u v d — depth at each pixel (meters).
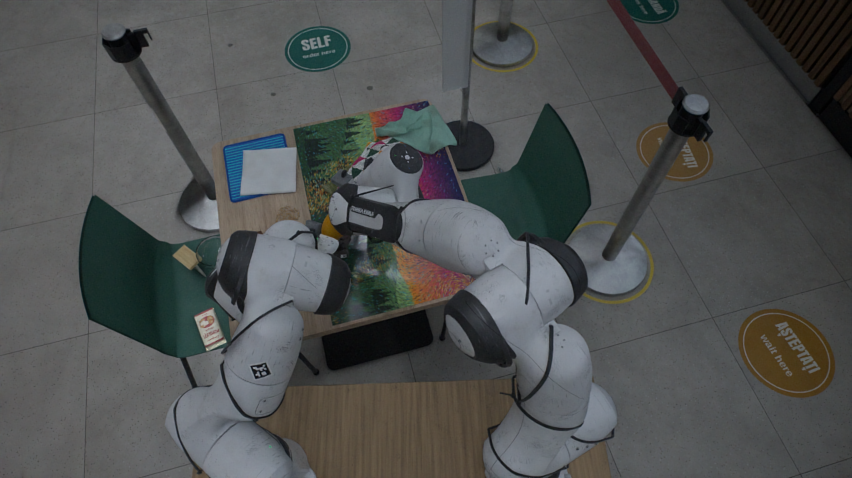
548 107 1.684
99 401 2.056
